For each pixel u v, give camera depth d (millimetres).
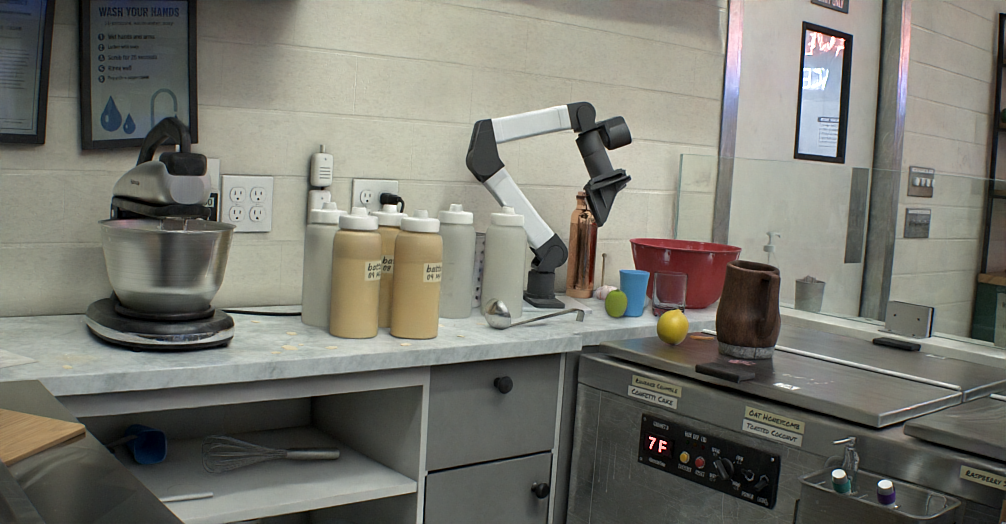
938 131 3836
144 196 1601
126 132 1847
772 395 1710
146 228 1742
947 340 2216
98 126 1810
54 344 1558
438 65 2303
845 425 1575
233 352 1623
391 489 1815
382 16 2192
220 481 1754
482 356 1861
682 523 1833
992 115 4159
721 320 1967
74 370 1404
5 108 1691
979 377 1877
